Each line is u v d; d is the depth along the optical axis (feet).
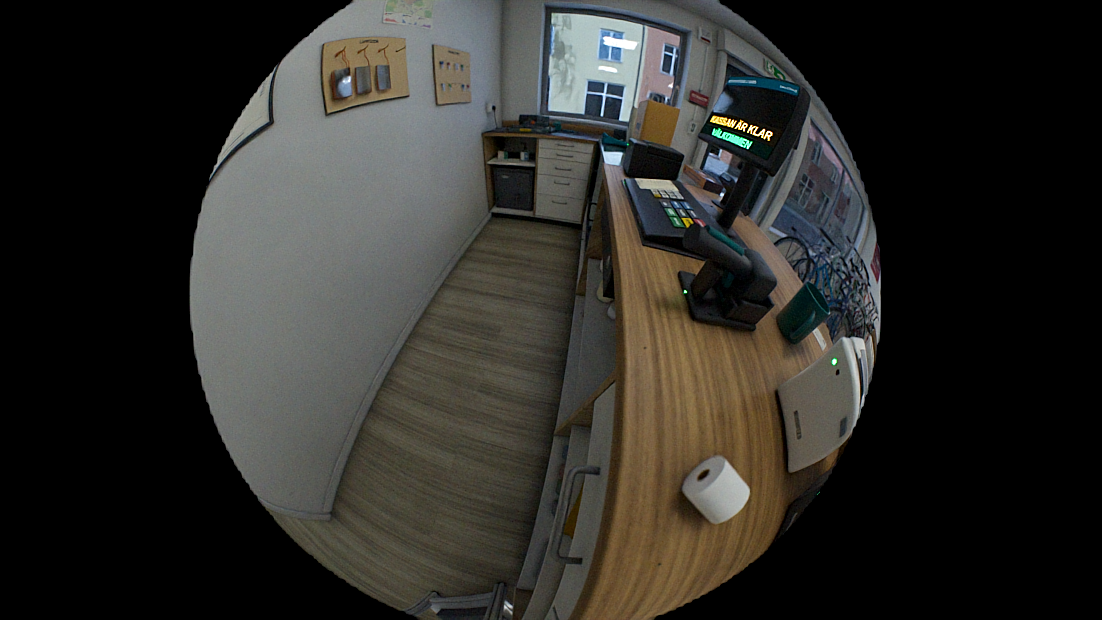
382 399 3.140
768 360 0.688
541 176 5.867
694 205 1.432
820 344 0.699
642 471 0.473
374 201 2.612
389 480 2.237
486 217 6.996
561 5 2.860
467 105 4.027
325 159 1.586
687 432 0.538
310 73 0.682
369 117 1.920
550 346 4.115
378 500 1.953
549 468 2.424
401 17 1.119
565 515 0.586
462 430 2.984
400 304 3.743
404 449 2.637
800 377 0.446
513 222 7.195
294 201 1.380
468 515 2.090
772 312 0.899
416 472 2.424
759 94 0.580
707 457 0.468
